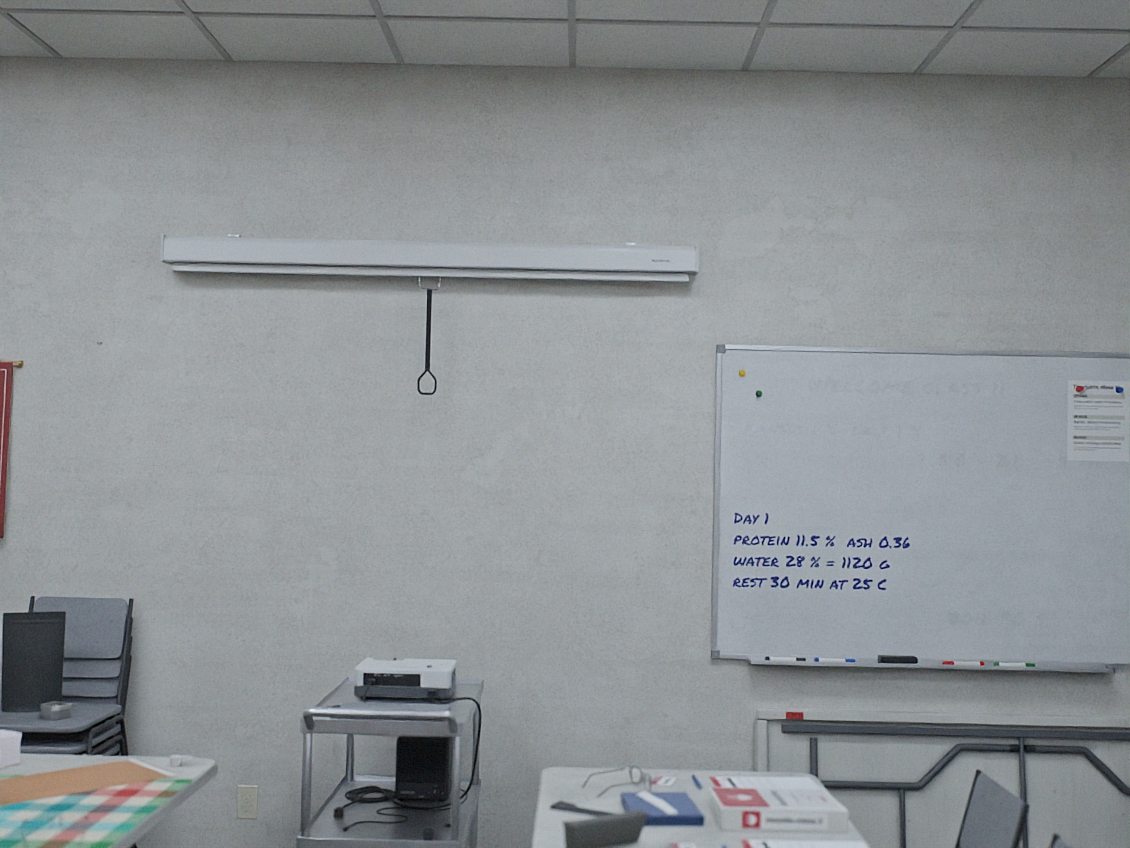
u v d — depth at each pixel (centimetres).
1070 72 445.5
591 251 437.9
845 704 443.6
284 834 443.8
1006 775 437.1
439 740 400.9
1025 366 445.5
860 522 444.3
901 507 444.3
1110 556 443.1
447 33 419.6
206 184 451.4
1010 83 450.1
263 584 446.7
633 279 440.6
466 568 446.3
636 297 448.8
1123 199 448.4
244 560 447.0
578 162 450.5
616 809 310.6
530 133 451.0
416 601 446.1
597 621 445.3
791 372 446.2
